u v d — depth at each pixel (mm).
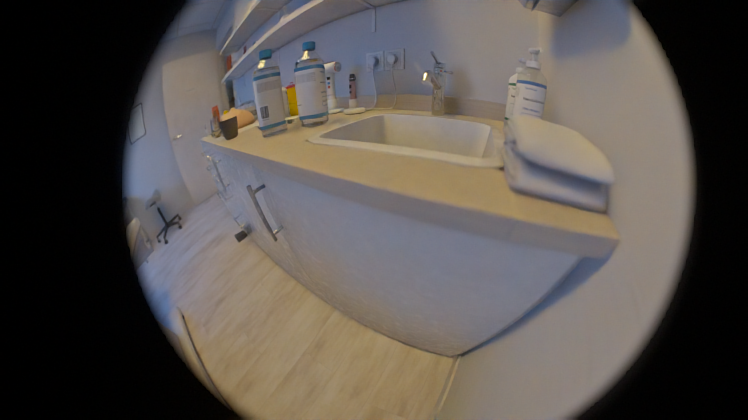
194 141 1198
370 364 533
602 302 82
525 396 89
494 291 193
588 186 121
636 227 70
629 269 64
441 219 155
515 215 129
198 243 885
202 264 730
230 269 809
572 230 107
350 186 182
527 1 186
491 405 131
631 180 86
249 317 578
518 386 120
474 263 181
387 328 507
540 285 160
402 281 261
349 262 305
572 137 146
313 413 242
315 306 766
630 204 84
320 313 735
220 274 738
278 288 809
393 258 236
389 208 174
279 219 380
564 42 206
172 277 442
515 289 178
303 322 666
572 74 206
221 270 770
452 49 491
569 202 130
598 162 107
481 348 361
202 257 784
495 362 238
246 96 1086
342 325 697
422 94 613
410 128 518
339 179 184
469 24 423
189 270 614
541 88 261
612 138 119
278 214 365
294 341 557
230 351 334
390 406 350
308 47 339
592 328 76
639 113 66
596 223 107
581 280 134
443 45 494
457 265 193
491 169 200
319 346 571
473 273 190
